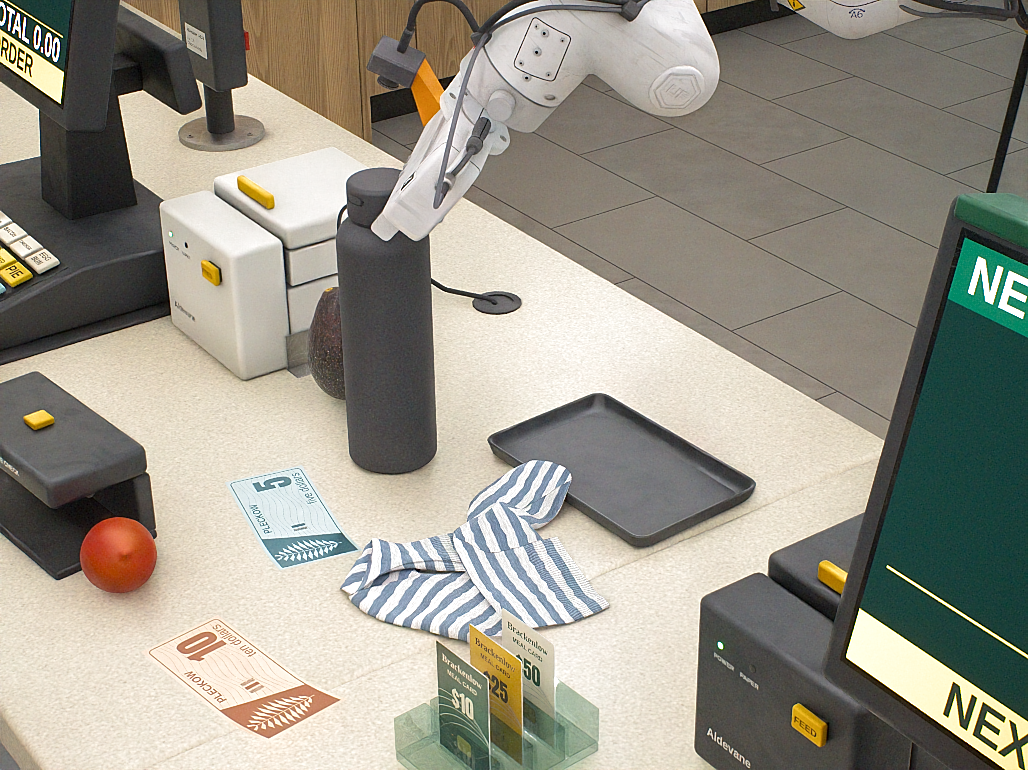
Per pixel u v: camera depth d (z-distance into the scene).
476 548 1.466
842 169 4.474
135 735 1.302
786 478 1.578
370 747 1.288
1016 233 0.889
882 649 0.974
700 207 4.294
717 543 1.496
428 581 1.436
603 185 4.409
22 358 1.773
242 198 1.751
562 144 4.629
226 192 1.773
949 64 5.084
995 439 0.907
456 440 1.637
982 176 4.428
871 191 4.361
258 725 1.300
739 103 4.853
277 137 2.245
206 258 1.711
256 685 1.347
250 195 1.742
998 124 4.708
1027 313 0.888
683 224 4.216
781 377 3.607
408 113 4.817
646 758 1.275
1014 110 4.054
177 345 1.794
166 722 1.313
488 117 1.457
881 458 0.968
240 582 1.457
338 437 1.644
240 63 2.179
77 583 1.459
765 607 1.204
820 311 3.843
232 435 1.649
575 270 1.924
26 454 1.460
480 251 1.966
